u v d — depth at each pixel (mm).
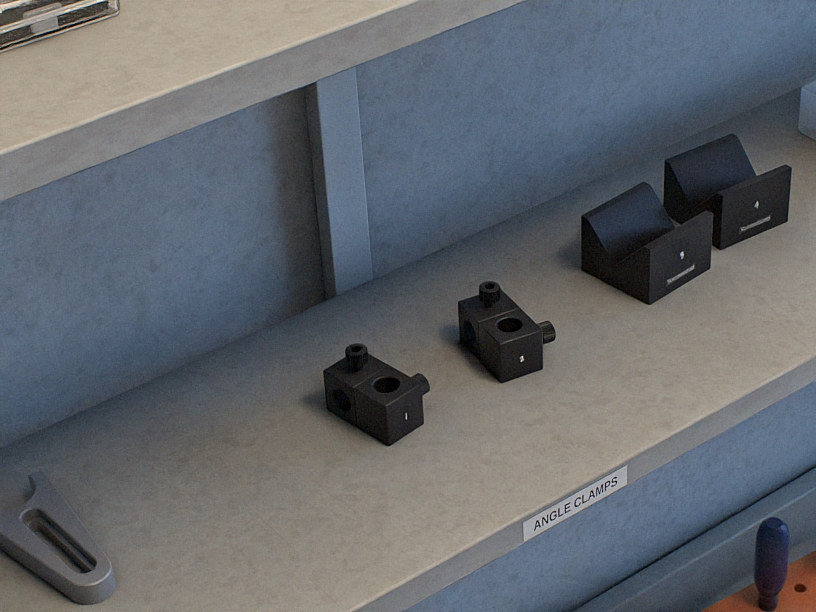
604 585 1291
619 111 1074
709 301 956
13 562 819
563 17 1010
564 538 1236
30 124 586
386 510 833
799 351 915
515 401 895
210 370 931
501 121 1018
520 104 1021
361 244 977
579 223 1027
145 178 886
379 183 982
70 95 601
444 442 871
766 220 1004
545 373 912
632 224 976
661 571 1297
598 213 968
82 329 905
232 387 918
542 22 1002
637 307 955
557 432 873
